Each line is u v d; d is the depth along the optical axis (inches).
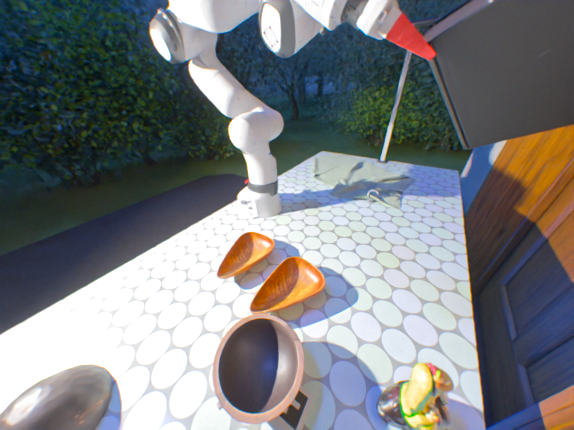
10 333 17.77
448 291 19.51
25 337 17.41
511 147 36.50
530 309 33.10
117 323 18.08
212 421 12.54
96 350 16.27
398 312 17.92
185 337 16.80
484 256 46.51
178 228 81.49
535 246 36.90
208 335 16.86
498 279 44.28
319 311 18.25
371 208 32.78
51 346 16.69
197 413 12.88
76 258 68.93
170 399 13.51
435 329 16.61
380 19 9.36
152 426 12.48
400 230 27.69
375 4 9.16
